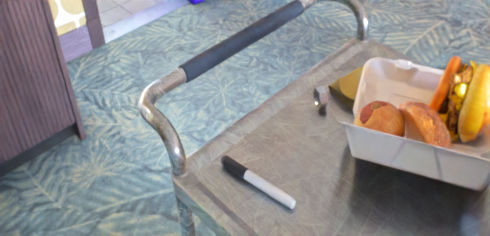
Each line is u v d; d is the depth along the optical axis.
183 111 2.342
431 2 3.107
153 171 2.052
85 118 2.316
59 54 1.950
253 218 0.677
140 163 2.088
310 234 0.655
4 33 1.762
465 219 0.669
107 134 2.229
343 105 0.857
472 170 0.623
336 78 0.916
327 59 0.947
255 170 0.744
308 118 0.832
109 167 2.073
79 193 1.968
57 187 1.994
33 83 1.920
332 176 0.732
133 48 2.765
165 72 2.585
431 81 0.825
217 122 2.278
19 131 1.955
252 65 2.619
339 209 0.686
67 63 2.664
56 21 2.554
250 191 0.713
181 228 0.794
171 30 2.905
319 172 0.739
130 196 1.952
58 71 1.979
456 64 0.722
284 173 0.739
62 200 1.943
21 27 1.798
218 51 0.829
